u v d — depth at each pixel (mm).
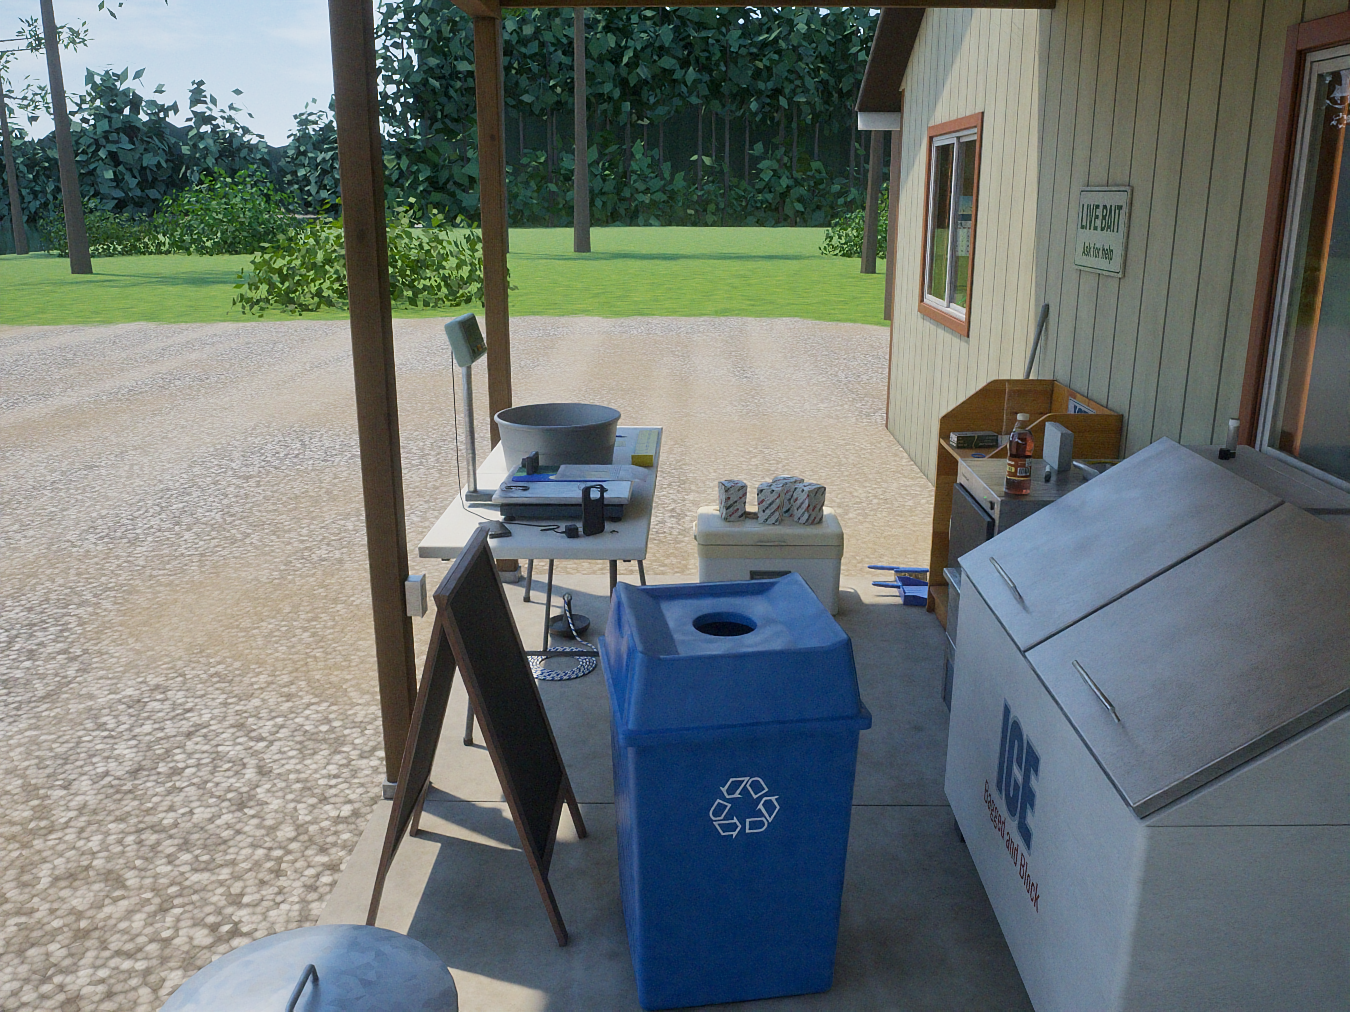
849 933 2639
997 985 2457
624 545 3166
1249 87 2835
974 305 5716
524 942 2607
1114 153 3781
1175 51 3281
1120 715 1930
